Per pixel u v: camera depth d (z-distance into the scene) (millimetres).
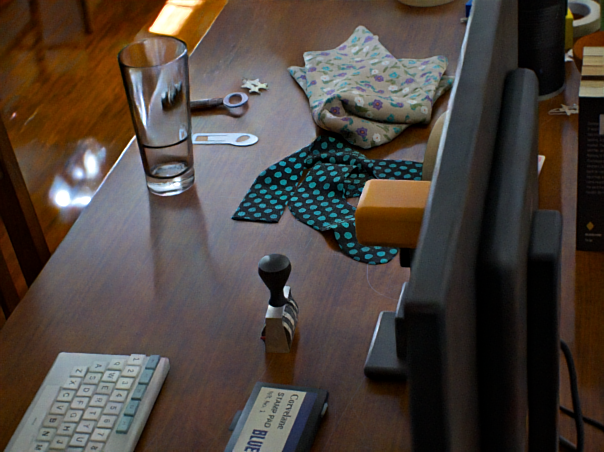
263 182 1635
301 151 1671
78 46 4183
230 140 1752
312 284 1435
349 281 1432
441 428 652
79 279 1492
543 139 1668
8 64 4114
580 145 1379
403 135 1716
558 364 938
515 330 789
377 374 1268
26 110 3802
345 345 1332
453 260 651
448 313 630
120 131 3618
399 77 1819
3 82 3995
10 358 1372
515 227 793
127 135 3592
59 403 1263
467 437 746
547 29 1718
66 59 4101
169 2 4439
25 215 1639
